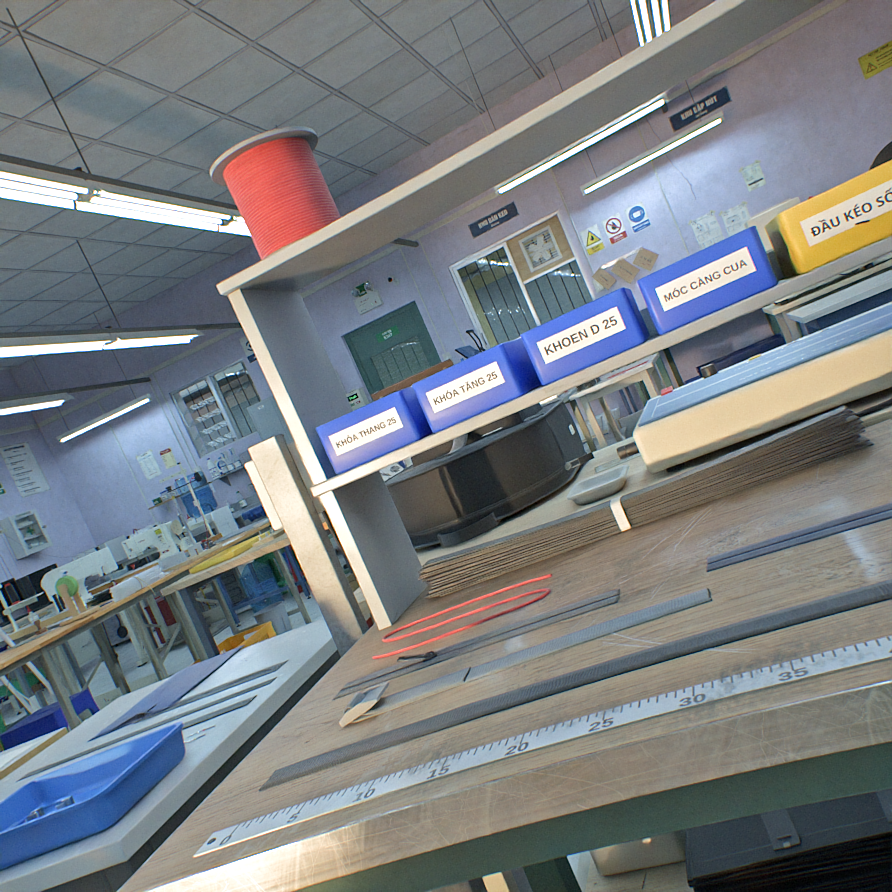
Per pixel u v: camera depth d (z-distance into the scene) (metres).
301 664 1.126
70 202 4.031
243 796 0.615
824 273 0.742
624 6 7.325
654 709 0.462
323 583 1.025
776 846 1.170
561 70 8.033
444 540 1.246
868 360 0.995
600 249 8.182
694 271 0.776
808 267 0.751
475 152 0.805
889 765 0.439
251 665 1.266
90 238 7.162
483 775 0.476
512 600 0.805
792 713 0.415
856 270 3.911
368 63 6.129
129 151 5.900
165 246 8.101
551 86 8.078
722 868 1.176
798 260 0.754
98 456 10.125
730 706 0.434
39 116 5.060
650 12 4.985
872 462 0.758
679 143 7.385
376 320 8.991
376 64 6.201
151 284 9.121
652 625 0.586
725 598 0.580
